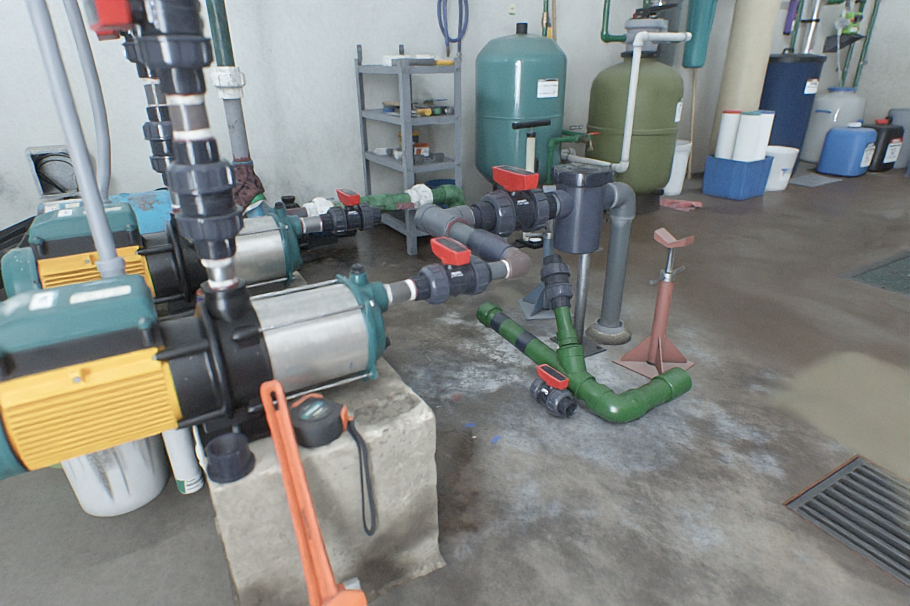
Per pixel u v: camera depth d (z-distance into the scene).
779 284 2.161
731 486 1.156
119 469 1.062
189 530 1.063
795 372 1.565
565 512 1.095
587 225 1.477
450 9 2.758
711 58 3.828
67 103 0.698
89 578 0.967
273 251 1.227
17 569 0.986
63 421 0.667
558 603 0.913
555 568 0.976
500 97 2.563
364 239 2.752
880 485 1.156
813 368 1.584
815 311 1.932
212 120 2.394
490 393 1.484
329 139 2.681
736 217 3.050
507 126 2.602
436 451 1.268
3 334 0.618
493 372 1.582
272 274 1.258
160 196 1.805
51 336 0.641
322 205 2.101
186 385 0.728
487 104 2.620
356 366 0.865
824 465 1.212
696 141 4.056
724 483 1.164
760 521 1.069
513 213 1.339
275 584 0.811
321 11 2.461
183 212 0.704
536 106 2.560
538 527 1.061
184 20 0.619
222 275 0.754
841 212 3.122
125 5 0.568
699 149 4.105
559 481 1.175
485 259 1.130
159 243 1.135
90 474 1.044
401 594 0.932
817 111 4.335
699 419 1.369
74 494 1.154
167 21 0.610
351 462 0.799
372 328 0.840
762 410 1.400
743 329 1.812
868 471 1.194
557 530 1.054
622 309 1.964
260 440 0.795
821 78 4.572
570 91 3.314
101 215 0.744
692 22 3.443
